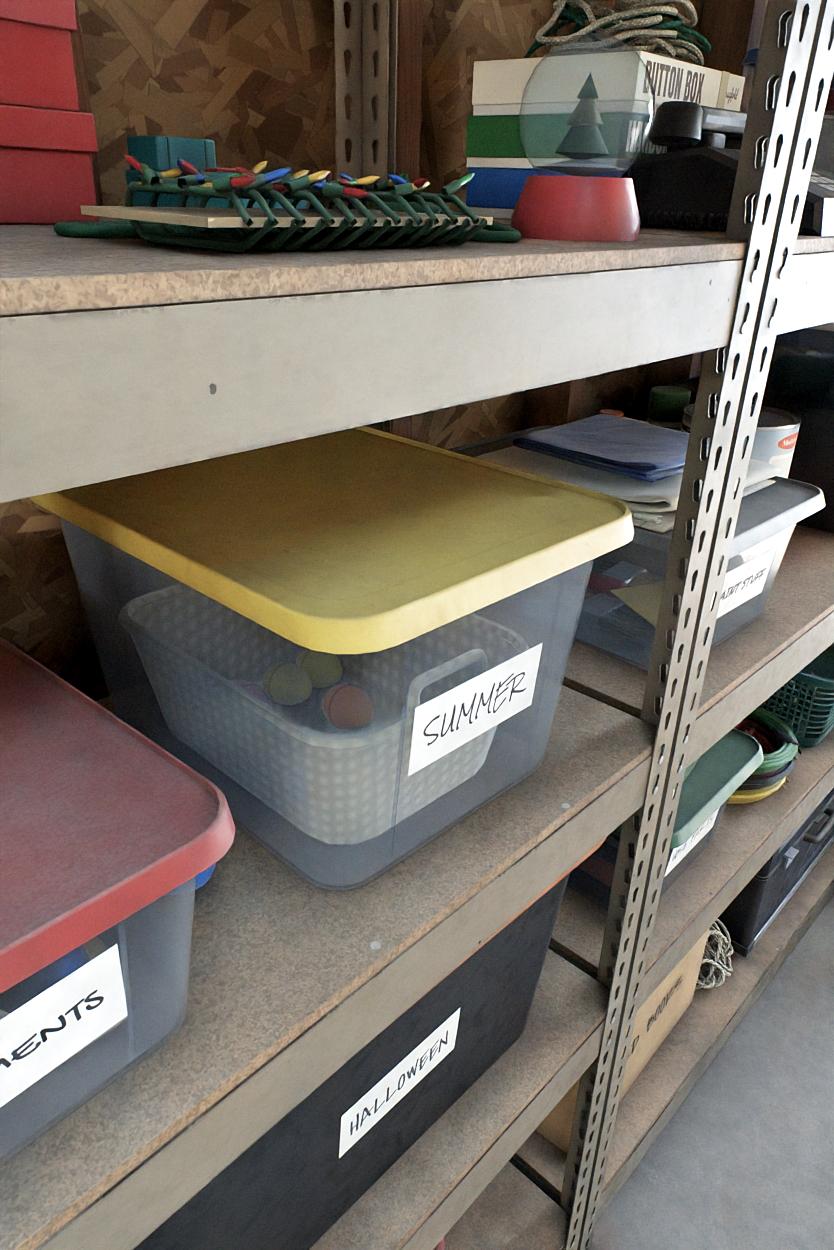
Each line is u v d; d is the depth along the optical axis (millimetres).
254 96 949
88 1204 483
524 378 522
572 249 540
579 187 619
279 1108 590
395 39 881
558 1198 1322
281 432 401
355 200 457
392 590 572
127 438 346
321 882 690
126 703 915
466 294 461
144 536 631
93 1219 488
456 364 474
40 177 567
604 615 1100
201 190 420
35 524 925
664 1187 1438
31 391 313
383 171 927
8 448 314
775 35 648
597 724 907
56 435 325
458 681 846
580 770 834
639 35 932
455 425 1371
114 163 865
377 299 417
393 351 436
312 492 747
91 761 539
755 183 687
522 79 940
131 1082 535
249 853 717
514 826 758
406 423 1157
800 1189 1445
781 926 1802
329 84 1011
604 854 1297
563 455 1034
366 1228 827
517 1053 996
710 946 1733
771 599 1203
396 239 482
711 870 1274
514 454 1095
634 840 980
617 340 582
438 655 859
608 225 626
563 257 513
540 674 1018
